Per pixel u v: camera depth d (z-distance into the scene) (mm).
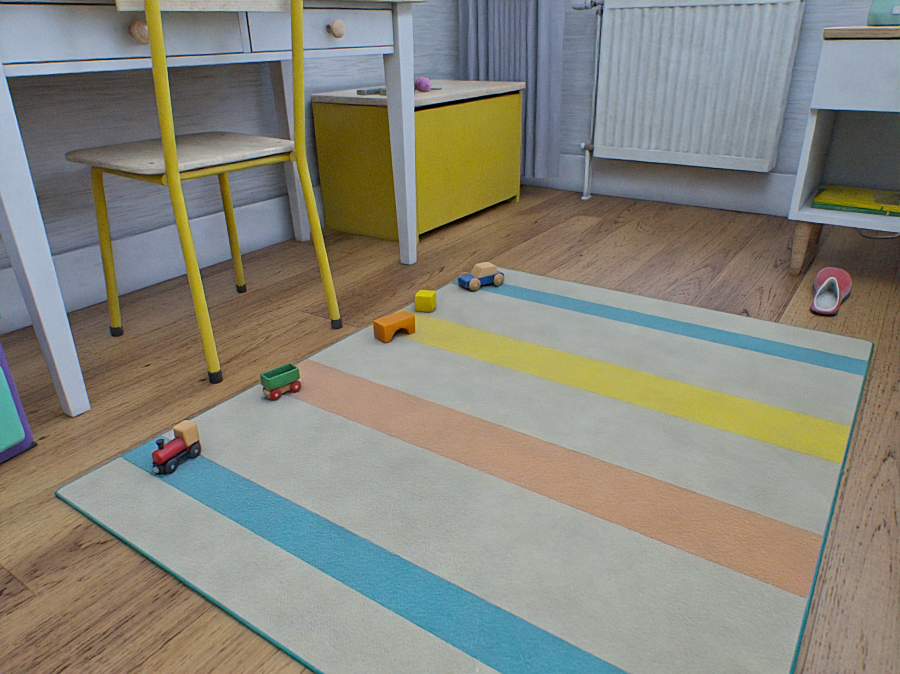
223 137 1415
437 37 2478
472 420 1088
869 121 1783
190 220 1771
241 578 782
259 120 1899
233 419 1104
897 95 1408
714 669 661
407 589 762
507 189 2369
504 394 1163
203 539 843
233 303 1593
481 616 725
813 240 1933
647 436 1037
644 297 1566
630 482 933
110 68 1054
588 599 744
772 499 894
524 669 664
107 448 1043
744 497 899
